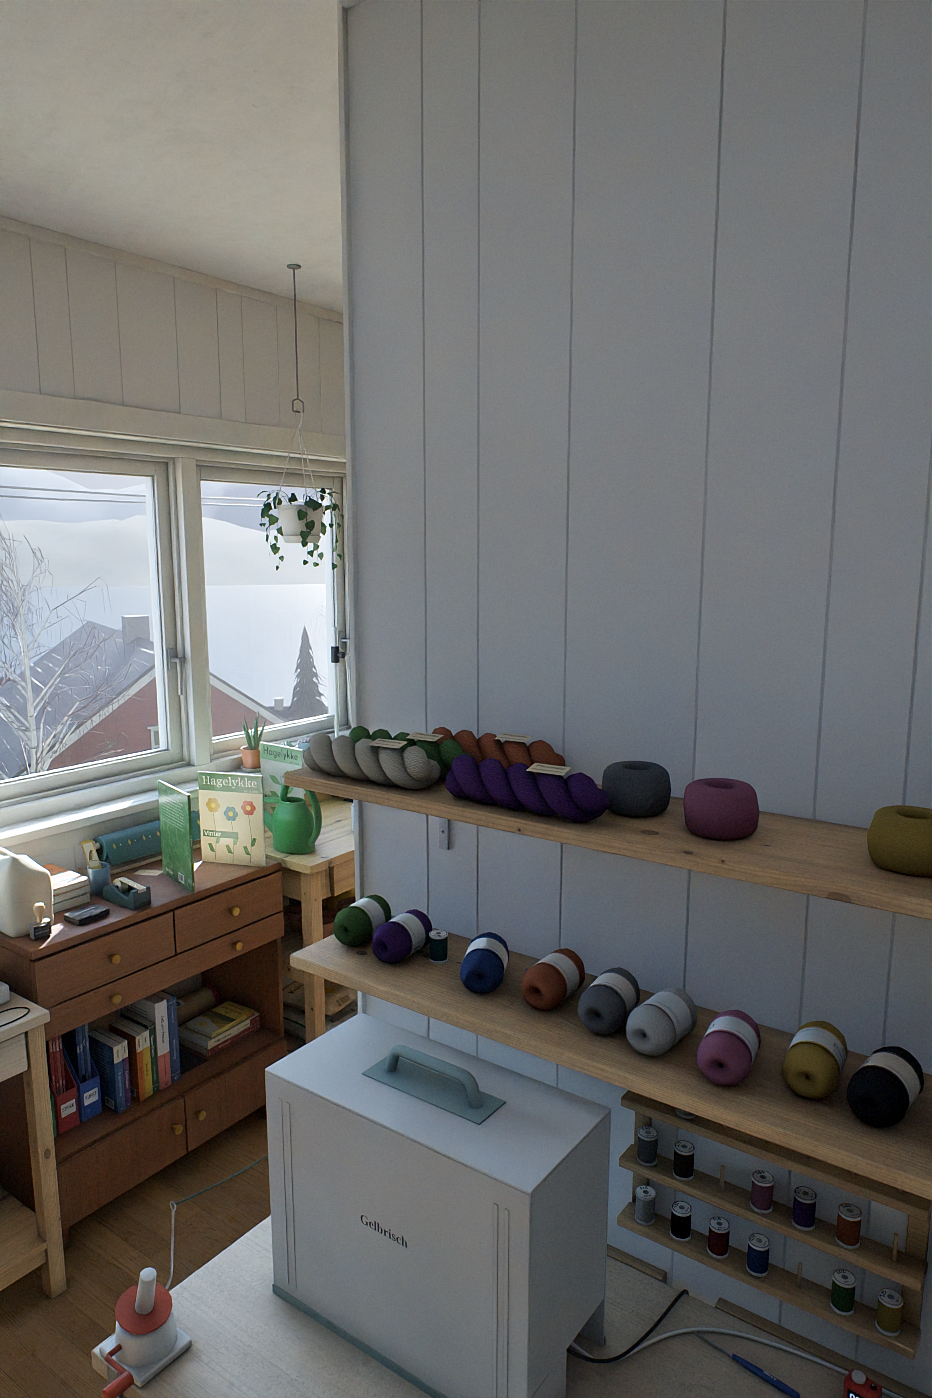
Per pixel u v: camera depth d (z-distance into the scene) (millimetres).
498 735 1425
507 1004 1291
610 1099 1398
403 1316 1183
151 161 2029
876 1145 985
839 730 1129
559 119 1229
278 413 3188
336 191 2203
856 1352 1227
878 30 1003
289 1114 1259
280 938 2894
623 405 1233
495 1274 1078
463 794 1236
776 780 1183
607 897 1352
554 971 1271
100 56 1592
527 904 1438
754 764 1197
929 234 1002
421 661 1493
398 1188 1155
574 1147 1113
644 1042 1148
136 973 2450
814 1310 1194
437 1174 1112
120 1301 1229
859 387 1063
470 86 1299
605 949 1366
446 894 1530
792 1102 1062
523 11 1238
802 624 1137
